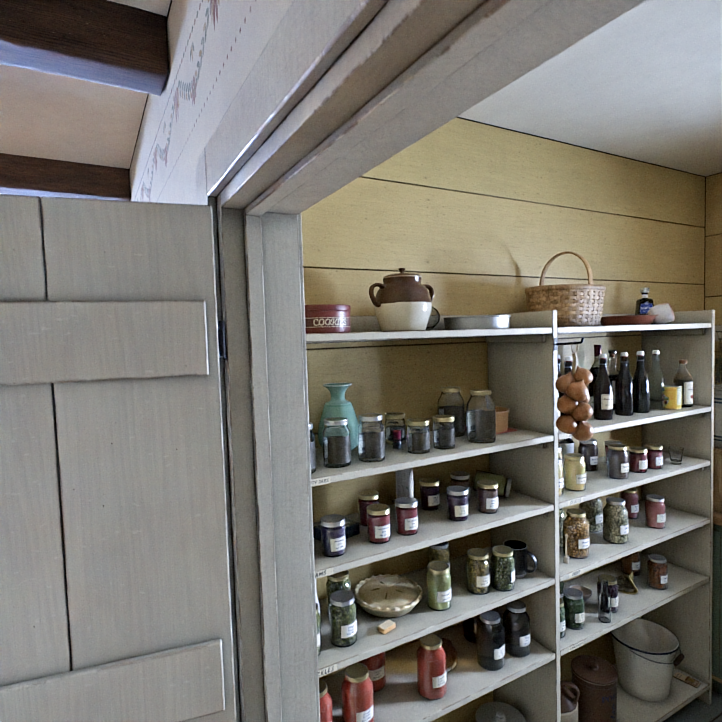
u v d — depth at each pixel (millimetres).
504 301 2058
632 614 2022
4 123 1843
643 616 2595
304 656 1007
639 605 2086
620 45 1460
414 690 1629
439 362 1904
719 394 2338
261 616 956
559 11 375
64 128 1903
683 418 2366
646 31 1395
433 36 401
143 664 845
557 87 1701
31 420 789
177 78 1203
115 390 827
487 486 1683
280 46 554
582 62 1546
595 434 2376
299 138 598
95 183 2301
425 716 1517
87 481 819
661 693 2226
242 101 688
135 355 821
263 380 934
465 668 1728
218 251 921
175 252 848
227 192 850
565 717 1941
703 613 2335
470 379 1982
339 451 1392
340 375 1698
